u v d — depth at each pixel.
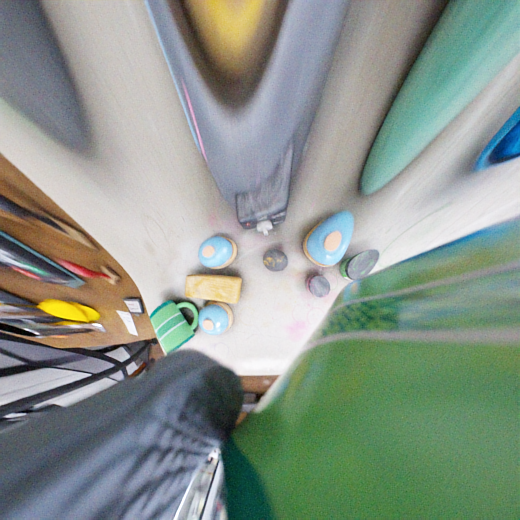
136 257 0.248
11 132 0.211
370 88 0.137
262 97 0.099
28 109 0.183
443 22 0.120
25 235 0.408
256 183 0.120
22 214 0.328
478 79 0.113
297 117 0.110
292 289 0.244
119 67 0.162
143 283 0.282
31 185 0.338
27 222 0.382
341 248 0.147
